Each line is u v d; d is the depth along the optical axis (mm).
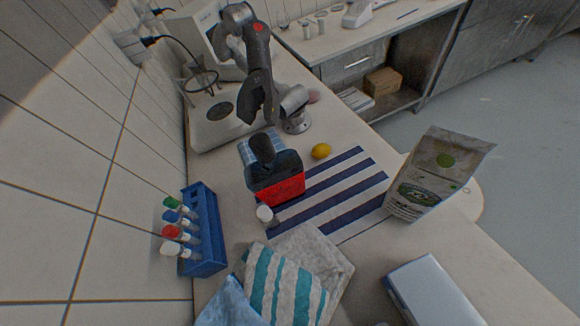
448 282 289
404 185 322
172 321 348
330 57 969
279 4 1253
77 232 268
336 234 437
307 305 319
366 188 490
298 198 509
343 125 641
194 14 761
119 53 585
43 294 212
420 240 399
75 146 321
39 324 200
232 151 668
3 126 244
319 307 326
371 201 467
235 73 912
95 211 304
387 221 434
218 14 868
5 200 216
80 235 270
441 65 1435
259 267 363
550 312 307
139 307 303
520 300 321
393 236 413
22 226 220
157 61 864
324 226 453
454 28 1212
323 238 424
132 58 629
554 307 310
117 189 361
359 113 1630
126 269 310
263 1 1209
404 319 322
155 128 588
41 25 365
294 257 399
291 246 413
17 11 332
